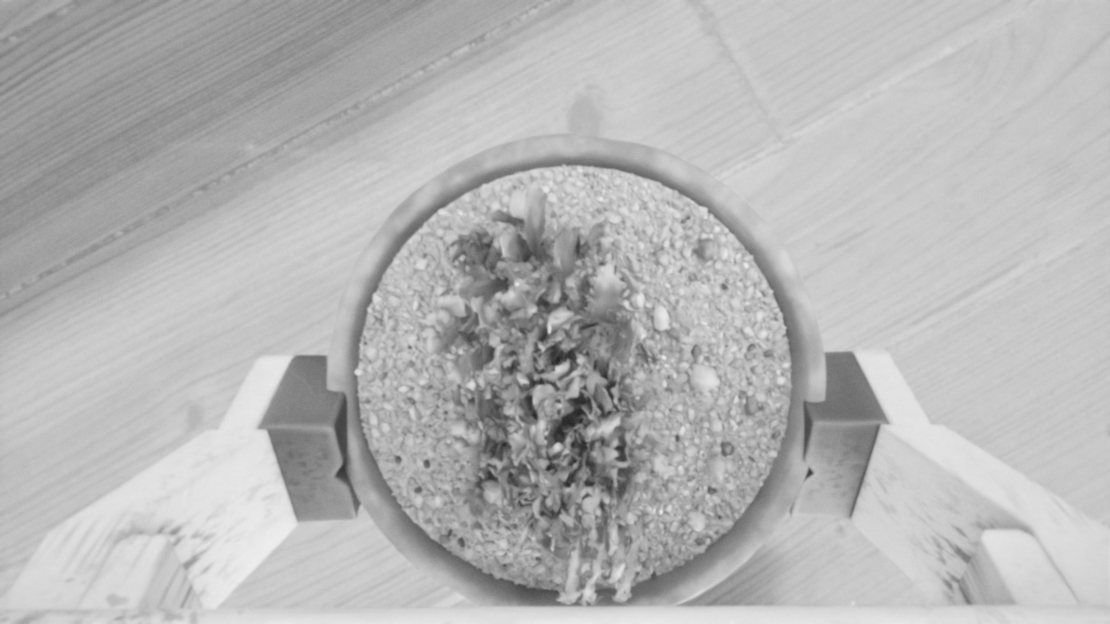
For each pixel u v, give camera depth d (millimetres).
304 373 101
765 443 99
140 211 267
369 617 62
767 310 96
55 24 272
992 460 85
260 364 103
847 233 267
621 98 270
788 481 96
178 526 84
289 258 266
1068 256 266
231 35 272
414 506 101
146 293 265
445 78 271
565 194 95
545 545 88
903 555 94
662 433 97
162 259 266
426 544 101
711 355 96
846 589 258
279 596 258
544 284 86
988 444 261
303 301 265
